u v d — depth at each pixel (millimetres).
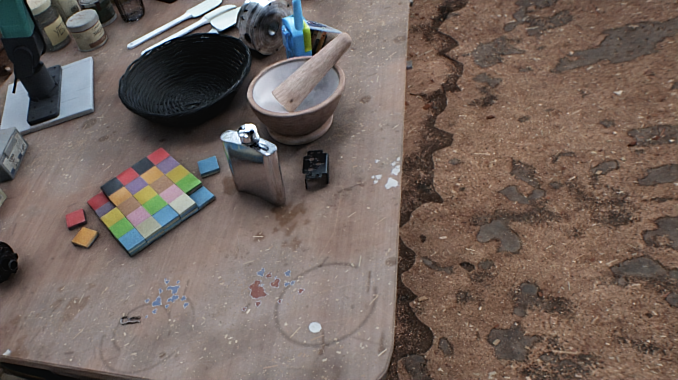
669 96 1550
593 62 1707
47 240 781
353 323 560
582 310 1231
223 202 730
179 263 681
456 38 1982
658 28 1715
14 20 875
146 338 622
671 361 1138
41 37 932
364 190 672
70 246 759
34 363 652
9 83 1140
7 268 711
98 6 1147
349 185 685
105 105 974
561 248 1339
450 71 1871
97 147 896
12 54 922
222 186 750
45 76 985
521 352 1206
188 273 666
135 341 623
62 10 1205
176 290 654
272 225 678
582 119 1579
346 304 577
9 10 862
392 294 569
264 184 670
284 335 574
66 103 995
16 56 917
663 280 1238
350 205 663
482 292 1322
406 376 1243
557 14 1895
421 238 1472
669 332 1171
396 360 1274
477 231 1436
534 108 1657
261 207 703
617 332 1186
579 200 1412
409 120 1762
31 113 989
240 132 621
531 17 1928
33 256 767
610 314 1212
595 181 1436
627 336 1178
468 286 1343
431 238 1463
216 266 661
